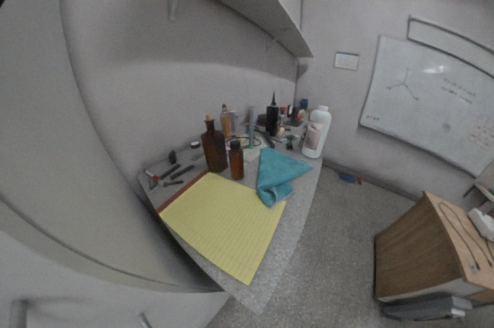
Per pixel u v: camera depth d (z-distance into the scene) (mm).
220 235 231
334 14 751
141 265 102
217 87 593
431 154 780
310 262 833
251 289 155
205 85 529
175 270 192
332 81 1294
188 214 268
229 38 491
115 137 296
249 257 196
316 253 890
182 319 156
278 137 678
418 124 792
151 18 200
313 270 775
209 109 614
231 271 174
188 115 525
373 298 467
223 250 205
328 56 1134
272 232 236
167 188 348
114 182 215
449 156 572
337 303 530
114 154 309
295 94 1705
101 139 256
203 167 441
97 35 114
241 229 243
